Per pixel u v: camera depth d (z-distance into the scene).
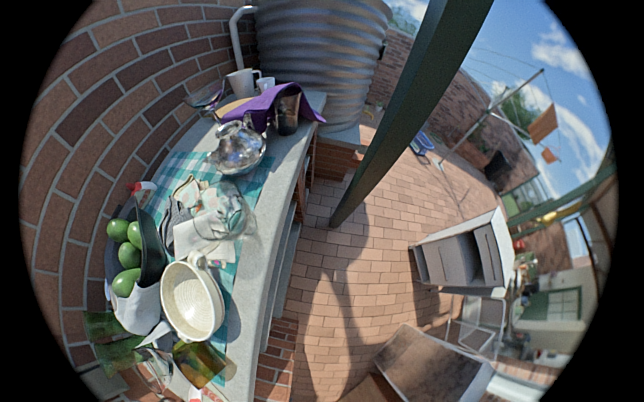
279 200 0.243
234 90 0.385
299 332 0.694
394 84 1.764
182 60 0.149
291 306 0.805
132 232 0.096
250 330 0.129
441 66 0.085
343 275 0.956
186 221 0.150
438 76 0.104
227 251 0.184
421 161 1.696
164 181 0.234
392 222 1.195
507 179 1.505
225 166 0.196
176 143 0.318
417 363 0.257
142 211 0.136
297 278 0.921
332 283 0.921
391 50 1.150
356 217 1.194
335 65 0.437
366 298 0.863
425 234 1.152
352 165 1.407
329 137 0.851
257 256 0.194
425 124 2.018
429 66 0.097
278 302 0.766
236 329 0.125
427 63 0.094
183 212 0.154
